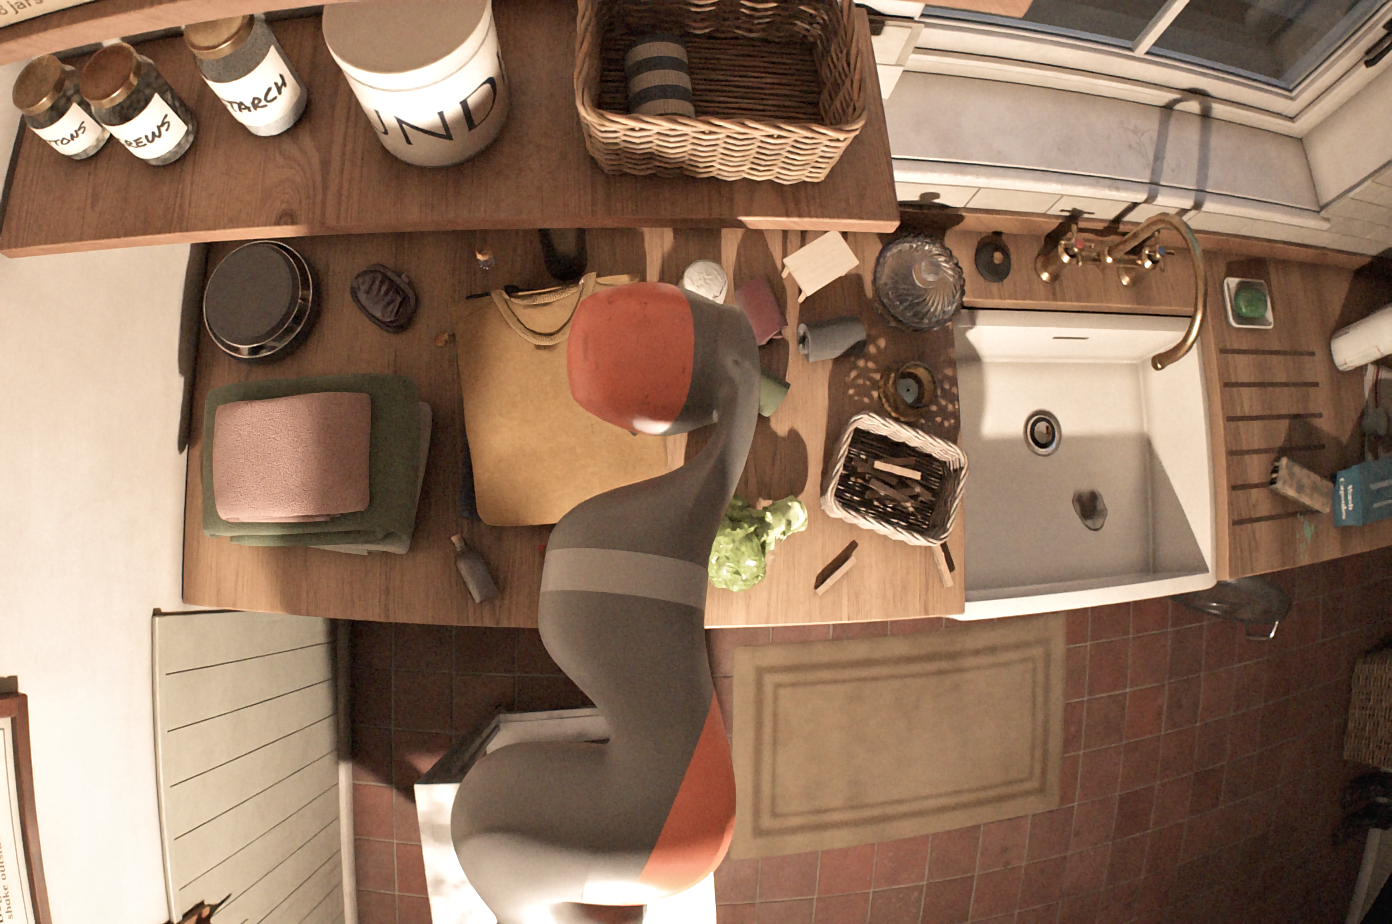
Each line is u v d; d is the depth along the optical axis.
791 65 0.783
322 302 1.364
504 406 1.248
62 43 0.489
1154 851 1.832
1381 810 1.596
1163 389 1.411
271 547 1.290
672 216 0.764
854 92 0.665
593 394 0.724
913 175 1.130
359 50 0.629
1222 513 1.201
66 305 0.982
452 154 0.763
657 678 0.635
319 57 0.824
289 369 1.345
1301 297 1.250
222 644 1.415
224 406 1.169
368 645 2.139
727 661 2.076
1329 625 1.902
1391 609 1.868
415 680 2.113
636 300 0.724
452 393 1.321
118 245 0.814
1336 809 1.739
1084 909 1.821
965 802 1.935
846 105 0.696
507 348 1.270
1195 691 1.929
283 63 0.731
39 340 0.923
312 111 0.811
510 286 1.307
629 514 0.674
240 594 1.278
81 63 0.853
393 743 2.085
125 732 1.063
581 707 1.956
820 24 0.743
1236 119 1.107
